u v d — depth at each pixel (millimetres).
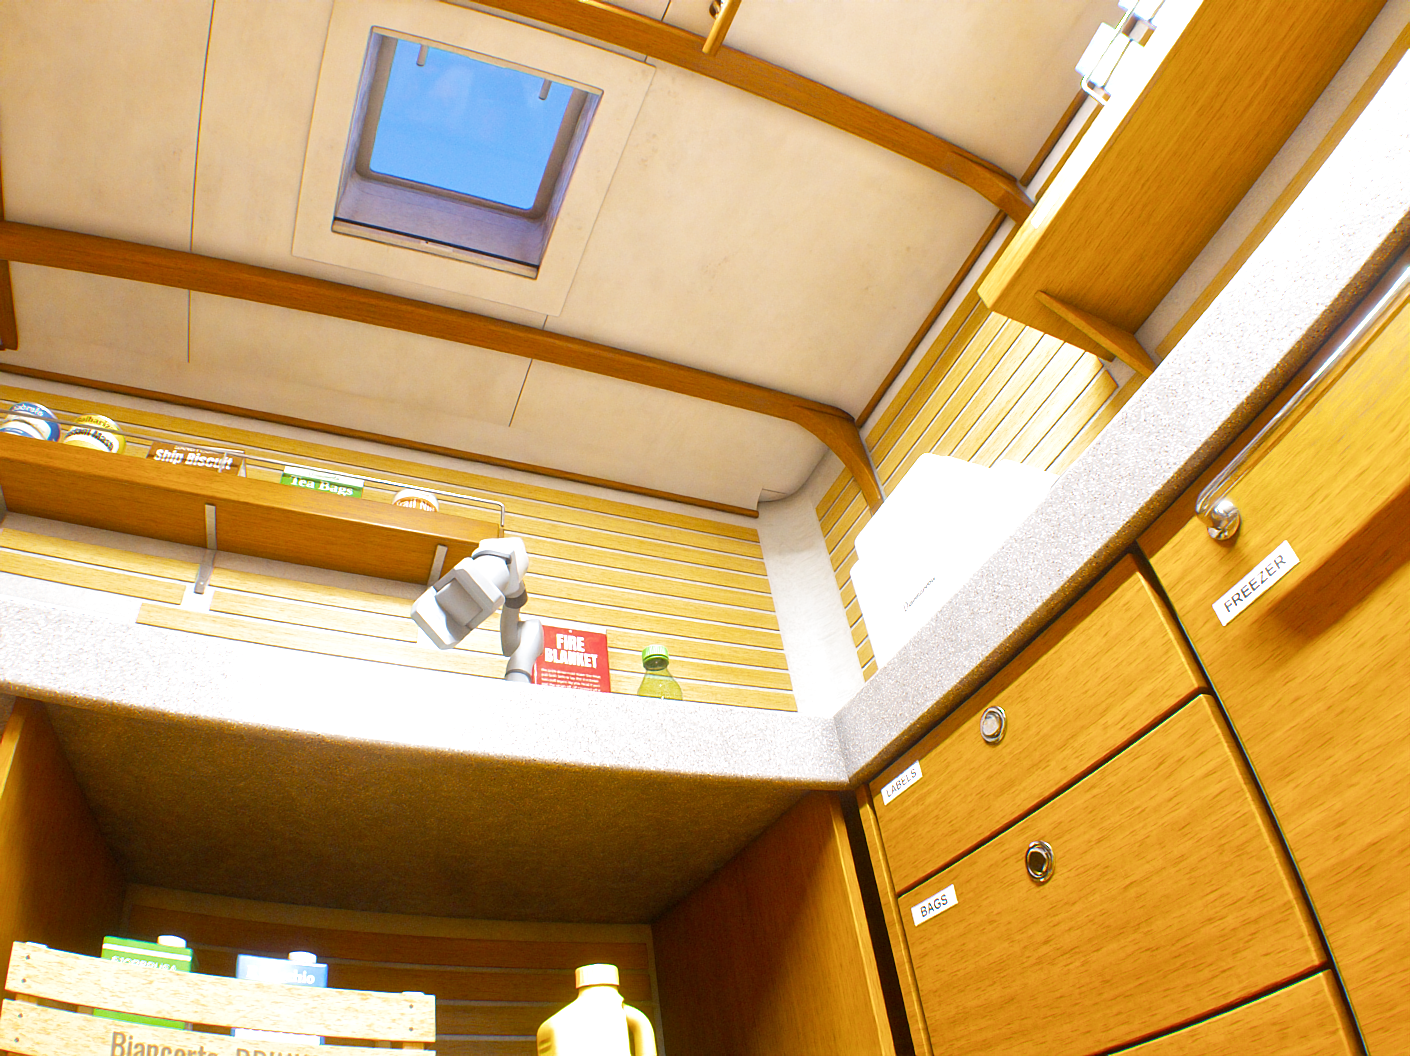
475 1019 1210
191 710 714
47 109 1242
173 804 908
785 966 1018
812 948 972
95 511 1437
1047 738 729
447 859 1102
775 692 1933
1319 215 516
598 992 818
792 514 2330
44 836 729
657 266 1768
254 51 1274
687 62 1399
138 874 1084
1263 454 526
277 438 1816
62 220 1422
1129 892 606
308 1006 655
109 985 579
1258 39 918
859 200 1698
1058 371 1481
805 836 1040
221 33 1234
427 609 1065
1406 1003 375
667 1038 1293
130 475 1396
